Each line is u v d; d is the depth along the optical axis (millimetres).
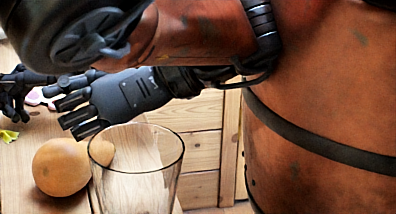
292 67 780
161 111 1970
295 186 829
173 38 661
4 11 531
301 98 781
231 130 2038
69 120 843
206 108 1996
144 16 611
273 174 851
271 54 788
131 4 546
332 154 776
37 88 1140
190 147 2040
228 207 2156
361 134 755
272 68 805
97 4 522
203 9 696
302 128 792
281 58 791
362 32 703
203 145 2047
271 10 796
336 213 809
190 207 2131
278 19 788
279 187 850
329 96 758
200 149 2051
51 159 898
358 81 732
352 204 794
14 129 1060
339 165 781
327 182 797
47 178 902
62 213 906
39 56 537
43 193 938
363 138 756
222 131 2039
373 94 731
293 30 770
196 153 2054
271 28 788
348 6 699
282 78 795
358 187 781
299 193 828
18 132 1054
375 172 762
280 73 796
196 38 686
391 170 755
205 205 2140
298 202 835
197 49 701
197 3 693
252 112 864
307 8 747
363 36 705
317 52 750
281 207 862
